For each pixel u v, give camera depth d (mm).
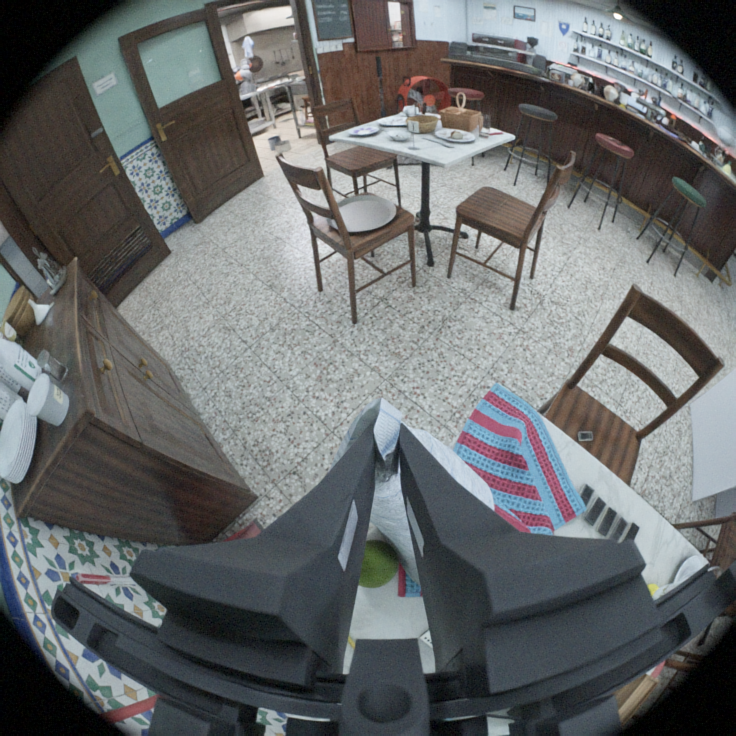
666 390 563
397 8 2798
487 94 2135
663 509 882
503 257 1737
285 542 52
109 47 666
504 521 54
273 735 322
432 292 1625
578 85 1383
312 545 51
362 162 1647
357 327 1548
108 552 526
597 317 1458
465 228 1906
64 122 738
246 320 1651
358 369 1426
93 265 1564
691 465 940
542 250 1761
